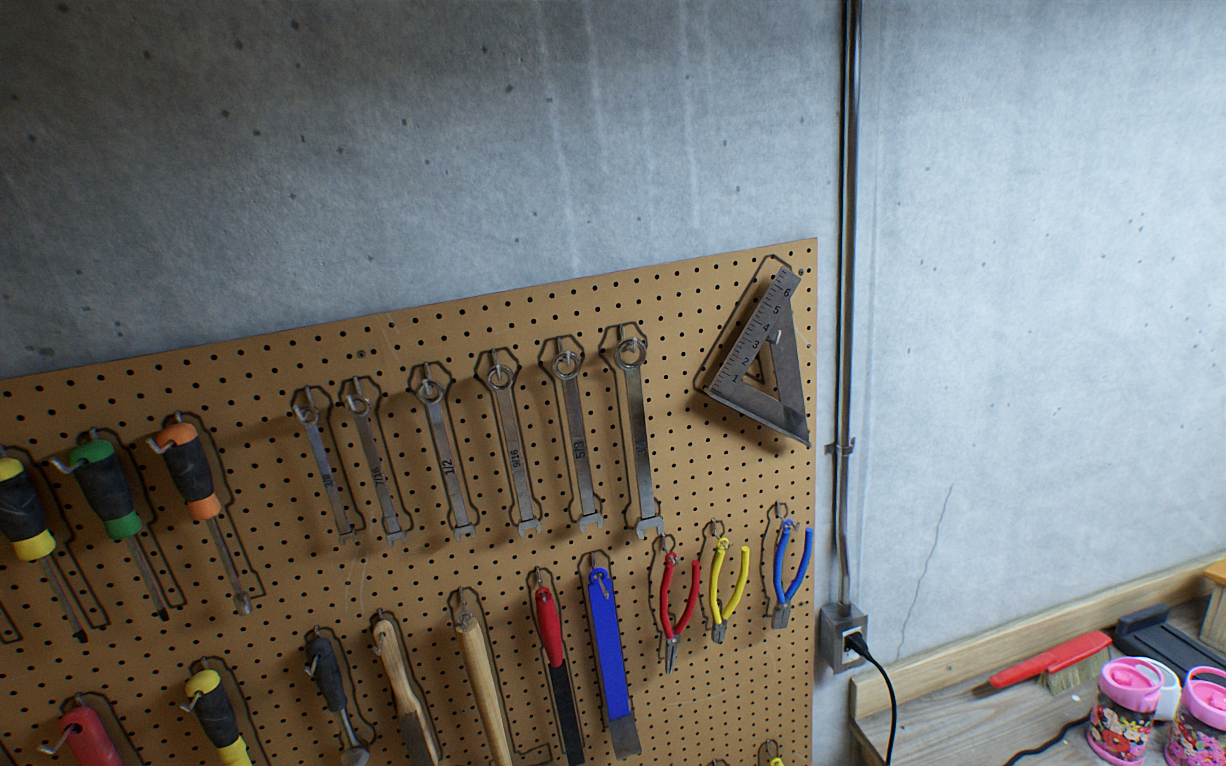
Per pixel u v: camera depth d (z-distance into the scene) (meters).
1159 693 0.933
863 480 0.938
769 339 0.739
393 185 0.626
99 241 0.574
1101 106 0.830
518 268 0.689
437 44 0.595
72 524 0.627
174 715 0.729
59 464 0.546
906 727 1.077
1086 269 0.921
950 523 1.025
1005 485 1.032
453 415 0.700
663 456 0.796
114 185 0.563
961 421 0.954
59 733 0.698
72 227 0.565
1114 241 0.917
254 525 0.679
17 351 0.585
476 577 0.780
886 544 0.999
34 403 0.583
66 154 0.546
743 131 0.707
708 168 0.710
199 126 0.565
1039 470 1.042
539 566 0.800
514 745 0.891
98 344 0.601
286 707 0.767
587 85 0.645
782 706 1.026
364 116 0.599
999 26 0.751
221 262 0.607
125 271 0.587
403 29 0.583
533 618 0.825
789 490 0.873
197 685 0.689
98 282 0.584
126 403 0.604
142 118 0.552
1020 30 0.760
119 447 0.615
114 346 0.605
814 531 0.913
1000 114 0.792
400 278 0.658
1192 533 1.226
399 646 0.783
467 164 0.639
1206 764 0.925
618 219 0.702
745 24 0.668
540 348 0.702
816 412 0.840
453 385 0.689
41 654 0.663
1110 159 0.864
